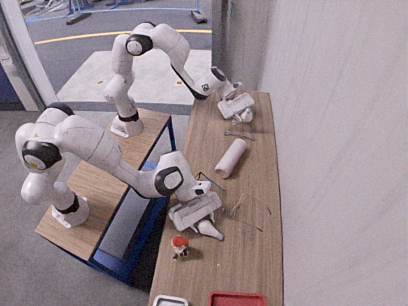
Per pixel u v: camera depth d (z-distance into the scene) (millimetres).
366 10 358
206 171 1102
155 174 749
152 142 1392
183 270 820
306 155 731
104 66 3474
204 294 764
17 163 2236
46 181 795
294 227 773
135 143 1388
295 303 631
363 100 400
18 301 1352
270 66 1518
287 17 1034
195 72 3261
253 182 1063
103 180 1220
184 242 775
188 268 825
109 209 1113
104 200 1144
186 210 848
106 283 1536
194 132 1261
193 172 1098
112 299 1464
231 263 836
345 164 466
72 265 1600
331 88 554
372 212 346
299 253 684
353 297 347
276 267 821
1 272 1477
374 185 350
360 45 399
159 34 920
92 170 1262
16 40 1945
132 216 1626
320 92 632
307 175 705
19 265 1544
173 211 840
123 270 1472
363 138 398
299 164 797
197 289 776
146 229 1670
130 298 1479
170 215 835
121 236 1528
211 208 894
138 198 1719
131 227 1572
